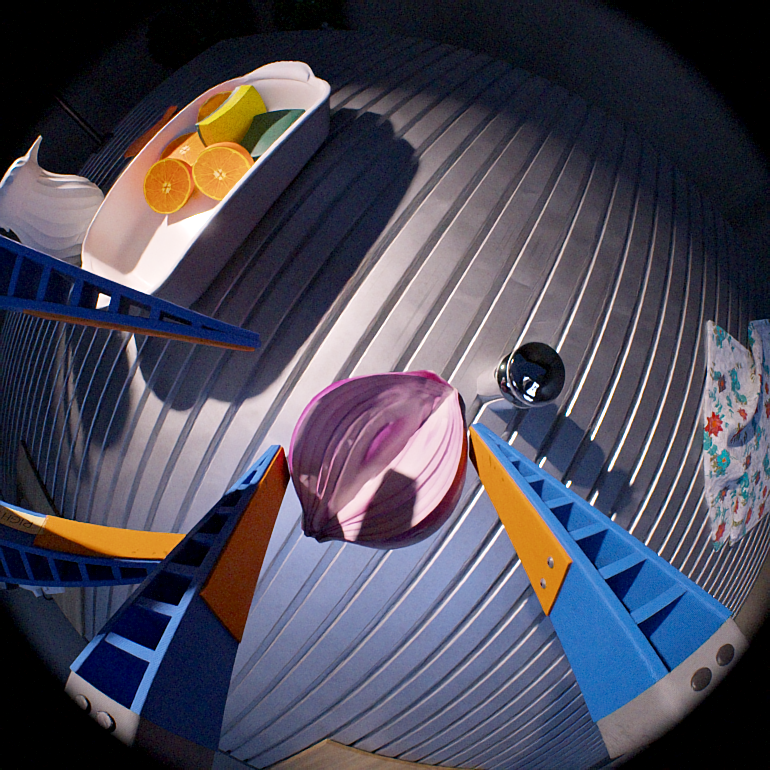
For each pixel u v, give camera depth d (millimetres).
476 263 267
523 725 207
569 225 280
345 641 235
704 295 253
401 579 241
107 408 271
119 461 266
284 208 283
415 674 230
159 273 276
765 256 418
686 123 352
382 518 103
